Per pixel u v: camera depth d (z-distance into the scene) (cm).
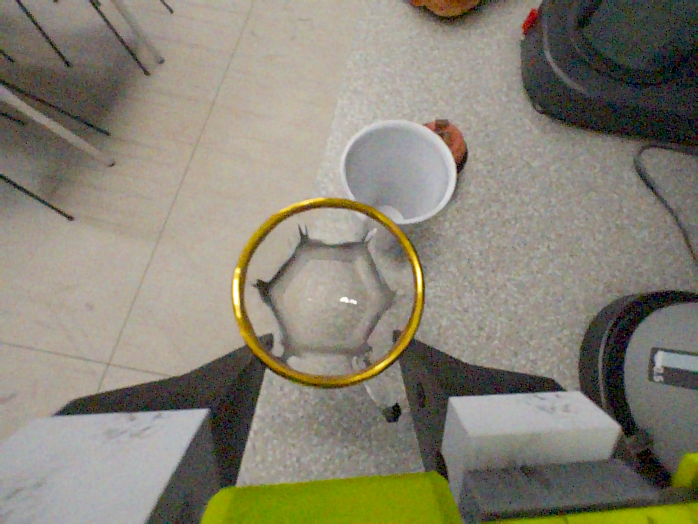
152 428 5.7
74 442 5.4
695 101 27.8
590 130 32.0
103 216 122.2
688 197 30.1
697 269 28.0
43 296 112.6
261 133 135.7
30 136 131.5
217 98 140.3
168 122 135.8
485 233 28.3
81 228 120.5
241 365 8.8
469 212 28.9
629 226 29.0
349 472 22.5
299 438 23.0
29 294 112.6
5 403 102.2
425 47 34.6
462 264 27.4
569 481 5.9
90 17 151.7
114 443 5.4
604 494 5.7
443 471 7.0
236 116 137.9
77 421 5.8
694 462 6.4
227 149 132.9
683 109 27.6
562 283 27.2
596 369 23.2
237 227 122.7
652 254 28.3
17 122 130.0
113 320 111.0
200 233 121.5
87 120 134.7
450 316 26.0
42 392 103.5
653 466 21.5
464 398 6.8
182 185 127.2
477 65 34.1
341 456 22.8
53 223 120.7
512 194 29.6
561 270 27.5
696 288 27.5
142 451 5.2
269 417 23.4
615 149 31.5
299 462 22.6
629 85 28.1
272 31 153.0
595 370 23.3
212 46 149.0
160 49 147.4
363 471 22.5
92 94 138.7
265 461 22.5
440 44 34.8
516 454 6.1
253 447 22.8
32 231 119.5
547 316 26.3
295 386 24.0
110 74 142.2
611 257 28.0
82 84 140.1
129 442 5.4
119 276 115.6
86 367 106.2
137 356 107.8
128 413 6.1
